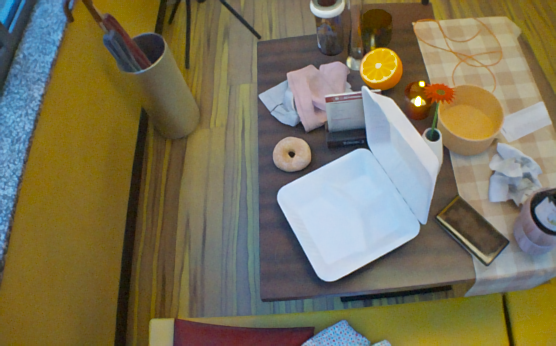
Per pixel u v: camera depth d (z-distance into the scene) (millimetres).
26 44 1413
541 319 1028
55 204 1338
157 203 1926
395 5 1621
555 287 1058
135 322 1688
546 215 745
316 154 1044
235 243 1780
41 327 1178
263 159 1062
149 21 2275
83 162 1534
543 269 827
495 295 1083
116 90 1844
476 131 989
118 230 1744
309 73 1149
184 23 2445
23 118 1242
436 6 2204
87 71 1609
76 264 1414
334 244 935
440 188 952
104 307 1553
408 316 1103
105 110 1733
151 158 2043
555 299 1043
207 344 1072
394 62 1032
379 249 874
